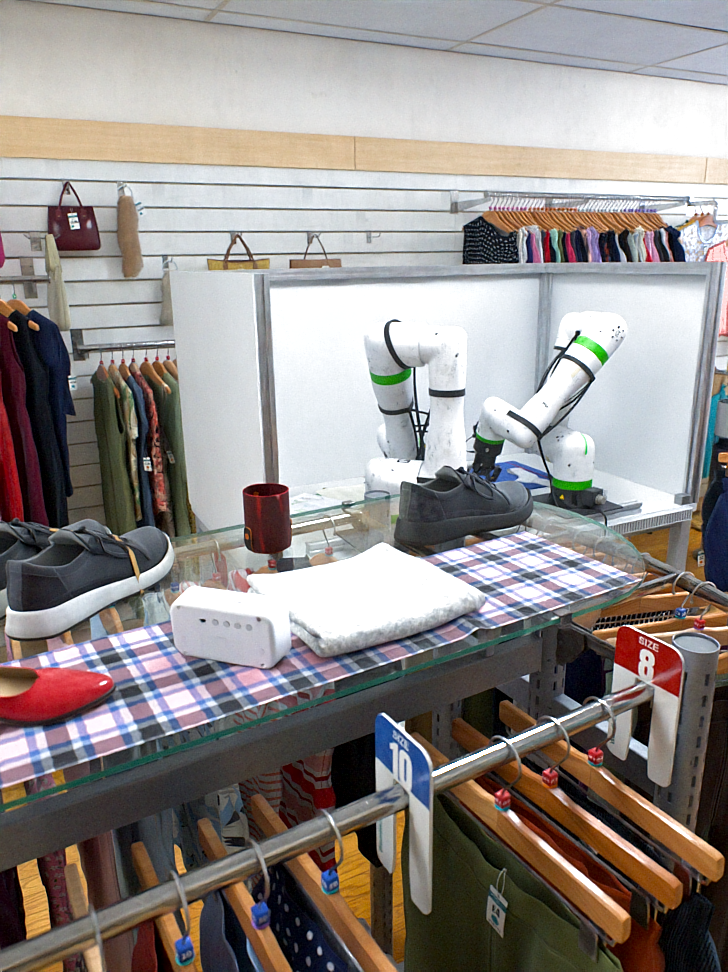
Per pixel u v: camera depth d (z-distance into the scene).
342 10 3.073
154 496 3.150
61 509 2.950
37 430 2.902
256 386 1.935
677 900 0.736
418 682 1.055
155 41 3.134
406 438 2.347
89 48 3.035
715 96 4.553
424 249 3.916
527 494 1.344
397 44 3.576
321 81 3.480
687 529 2.808
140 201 3.247
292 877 0.834
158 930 0.791
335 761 1.667
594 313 2.539
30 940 0.584
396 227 3.814
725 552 2.467
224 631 0.844
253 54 3.318
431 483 1.268
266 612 0.826
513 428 2.487
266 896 0.662
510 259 3.608
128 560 1.039
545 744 0.830
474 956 0.930
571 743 1.470
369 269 2.919
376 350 2.140
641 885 0.767
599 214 3.953
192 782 0.903
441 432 2.144
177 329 2.645
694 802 0.998
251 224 3.484
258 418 1.958
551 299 3.334
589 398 3.208
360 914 2.135
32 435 2.836
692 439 2.716
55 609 0.932
